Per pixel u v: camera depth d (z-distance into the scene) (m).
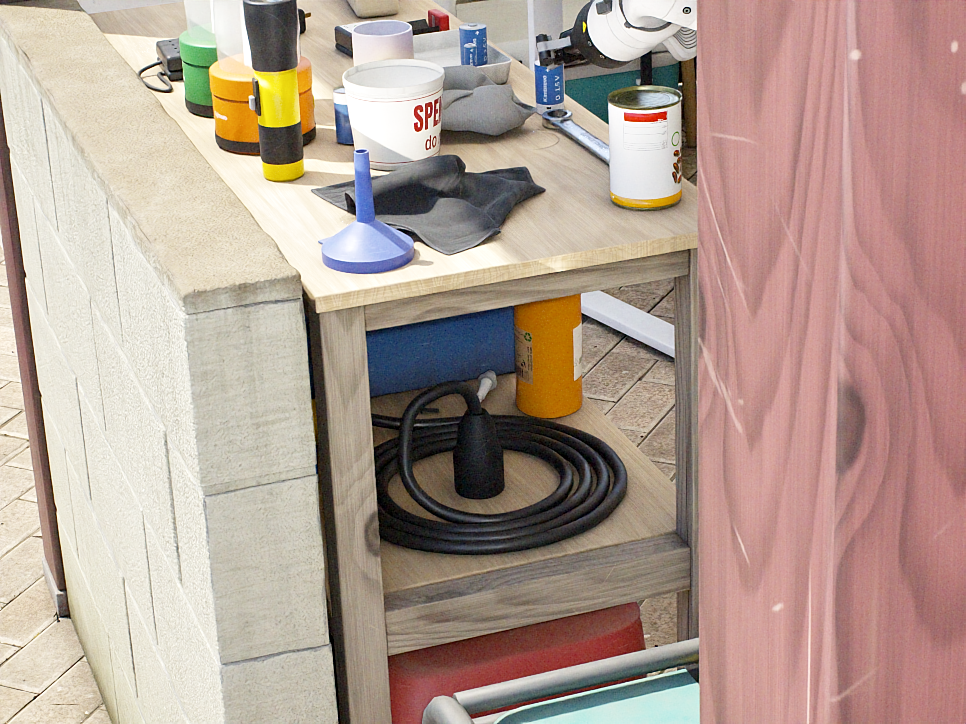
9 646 3.381
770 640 0.898
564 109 2.628
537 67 2.591
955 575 0.855
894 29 0.759
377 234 2.189
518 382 2.713
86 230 2.581
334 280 2.163
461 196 2.343
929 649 0.864
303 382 2.149
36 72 2.766
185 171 2.393
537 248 2.218
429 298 2.188
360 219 2.194
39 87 2.748
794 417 0.841
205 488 2.158
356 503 2.239
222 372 2.117
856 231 0.783
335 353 2.171
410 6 3.083
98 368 2.687
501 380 2.815
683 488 2.392
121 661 2.944
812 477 0.835
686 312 2.301
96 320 2.615
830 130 0.774
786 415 0.847
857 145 0.771
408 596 2.330
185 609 2.371
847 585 0.839
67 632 3.409
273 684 2.260
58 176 2.723
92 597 3.140
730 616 0.933
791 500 0.856
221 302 2.093
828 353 0.805
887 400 0.814
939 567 0.851
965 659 0.872
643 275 2.259
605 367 4.220
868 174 0.777
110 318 2.520
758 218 0.841
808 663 0.867
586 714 2.078
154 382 2.298
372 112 2.422
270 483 2.179
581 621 2.521
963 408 0.827
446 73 2.562
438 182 2.315
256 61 2.384
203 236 2.207
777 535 0.874
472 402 2.494
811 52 0.777
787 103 0.801
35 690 3.268
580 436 2.631
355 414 2.202
